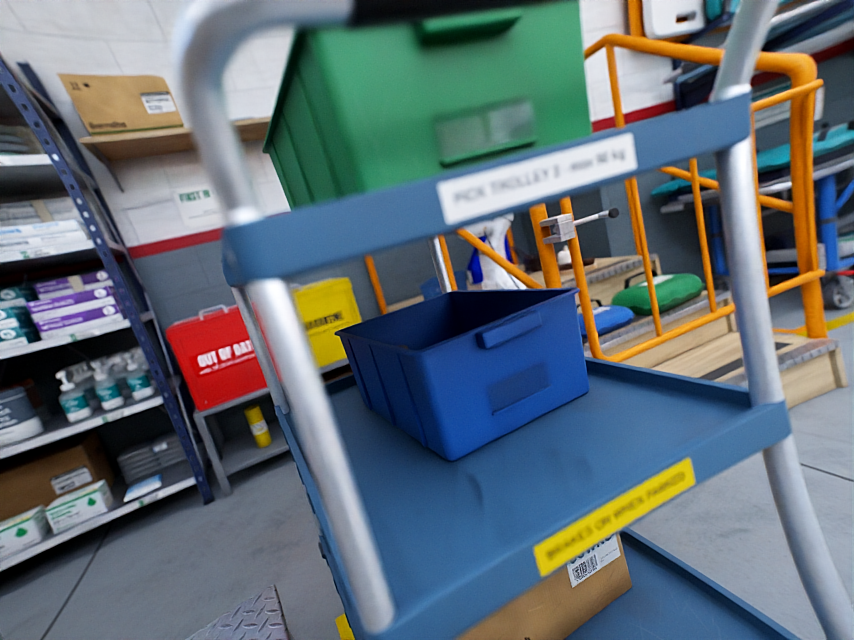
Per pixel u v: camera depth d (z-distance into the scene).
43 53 2.139
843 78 3.017
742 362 1.597
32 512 1.899
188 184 2.347
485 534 0.483
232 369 2.044
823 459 1.338
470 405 0.638
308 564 1.447
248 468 2.297
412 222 0.353
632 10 2.349
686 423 0.585
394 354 0.672
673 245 2.696
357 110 0.400
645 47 1.838
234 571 1.526
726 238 0.517
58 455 2.004
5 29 2.107
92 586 1.722
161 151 2.239
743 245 0.507
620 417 0.639
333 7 0.254
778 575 1.040
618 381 0.751
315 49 0.388
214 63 0.262
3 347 1.768
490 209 0.378
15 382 2.099
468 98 0.440
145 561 1.755
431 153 0.431
